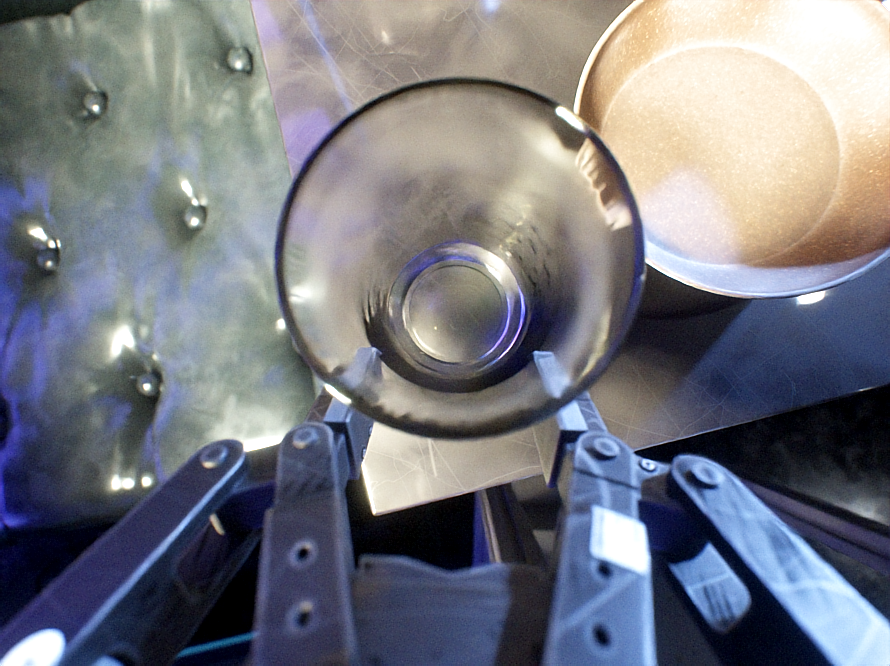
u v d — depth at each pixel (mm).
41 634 51
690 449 745
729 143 168
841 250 152
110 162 406
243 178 395
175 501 70
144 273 394
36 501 381
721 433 744
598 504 68
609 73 166
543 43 183
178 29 419
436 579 59
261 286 388
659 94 172
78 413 387
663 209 168
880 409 728
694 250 165
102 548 62
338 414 92
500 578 59
